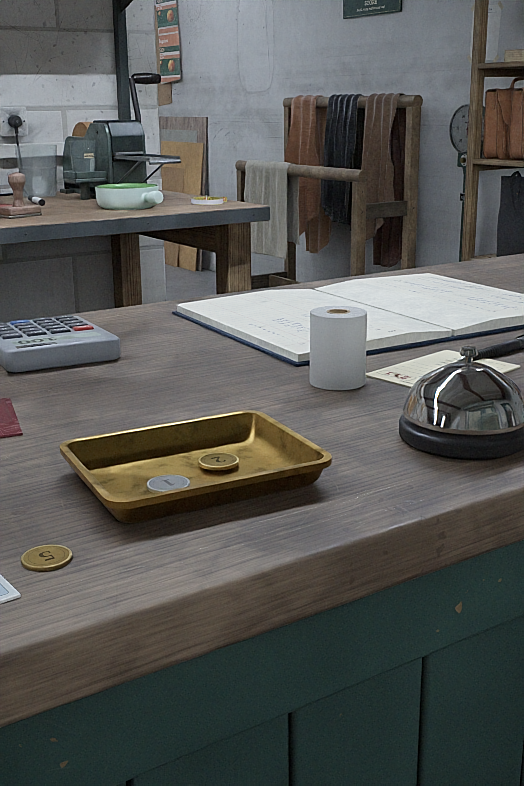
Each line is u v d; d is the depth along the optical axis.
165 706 0.451
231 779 0.499
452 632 0.555
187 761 0.479
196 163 6.492
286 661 0.488
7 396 0.717
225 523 0.495
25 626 0.400
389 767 0.568
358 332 0.711
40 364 0.785
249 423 0.615
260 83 5.758
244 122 5.981
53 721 0.419
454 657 0.577
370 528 0.487
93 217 2.203
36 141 2.846
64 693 0.399
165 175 6.874
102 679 0.408
